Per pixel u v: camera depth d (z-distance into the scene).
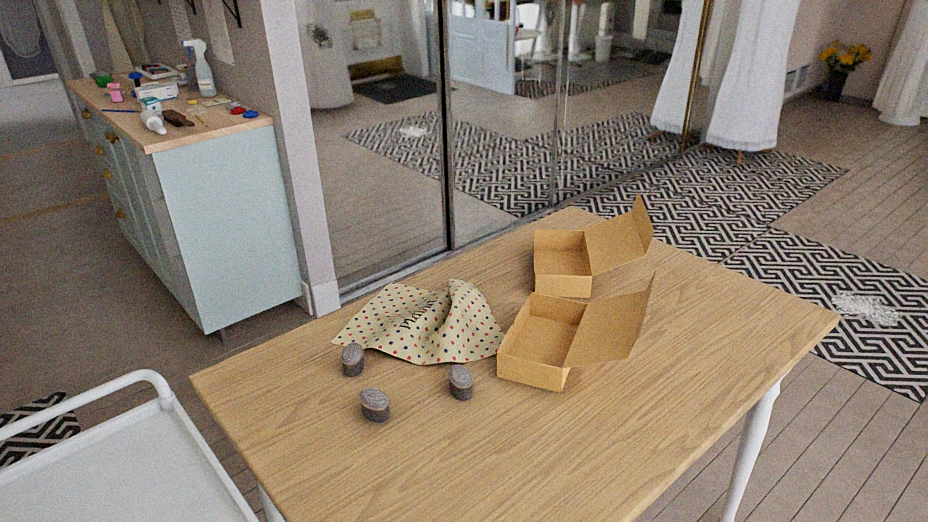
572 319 1.367
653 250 1.655
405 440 1.088
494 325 1.373
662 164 4.180
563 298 1.353
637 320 1.179
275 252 2.546
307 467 1.040
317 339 1.346
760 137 4.039
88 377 2.401
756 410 1.531
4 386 2.366
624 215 1.587
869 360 2.387
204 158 2.205
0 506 1.044
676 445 1.065
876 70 5.299
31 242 3.391
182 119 2.185
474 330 1.343
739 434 2.081
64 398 2.294
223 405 1.173
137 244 3.027
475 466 1.034
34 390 2.343
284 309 2.780
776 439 2.058
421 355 1.286
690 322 1.372
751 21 3.798
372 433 1.104
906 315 2.635
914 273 2.933
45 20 4.389
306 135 2.354
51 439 2.117
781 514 1.808
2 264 3.186
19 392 2.335
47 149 4.710
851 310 2.675
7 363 2.487
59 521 1.016
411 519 0.948
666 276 1.540
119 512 1.028
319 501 0.980
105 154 2.852
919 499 1.844
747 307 1.417
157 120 2.177
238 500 1.018
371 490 0.996
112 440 1.168
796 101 5.404
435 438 1.090
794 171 4.028
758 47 3.836
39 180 4.173
